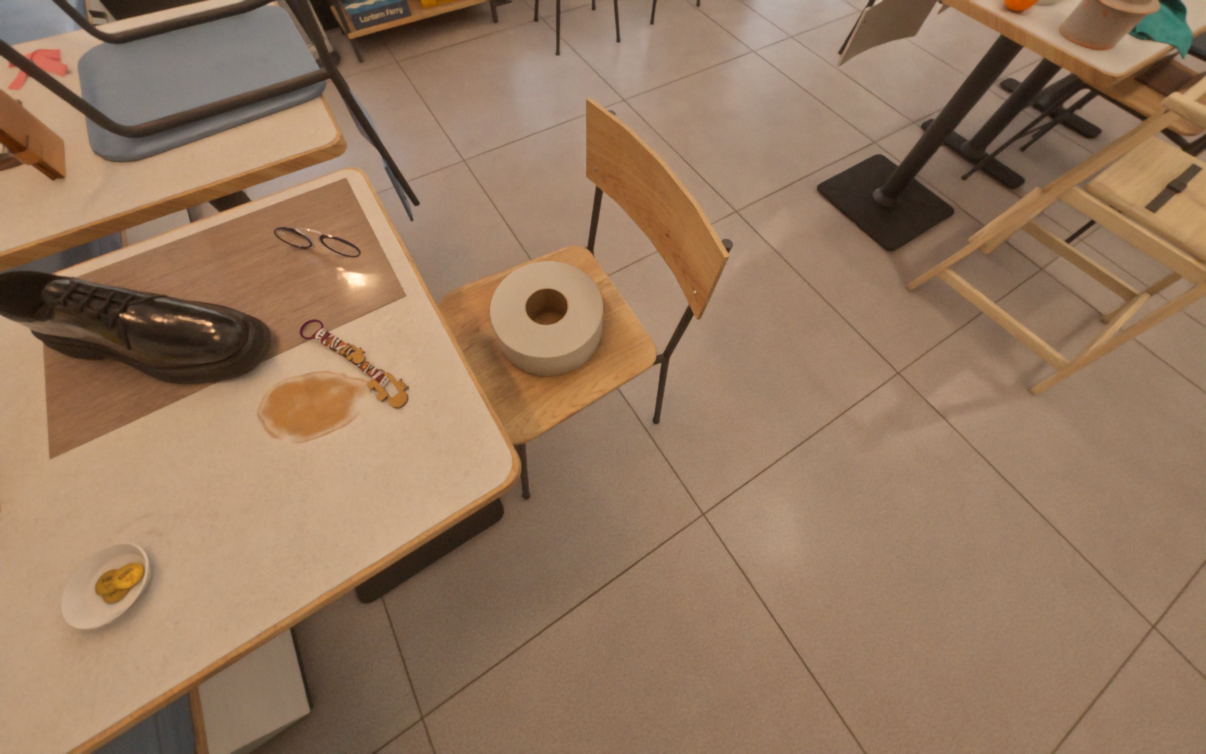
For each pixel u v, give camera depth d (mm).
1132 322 1513
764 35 2311
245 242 648
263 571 450
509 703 988
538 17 2341
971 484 1241
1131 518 1208
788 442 1285
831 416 1326
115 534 463
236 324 531
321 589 444
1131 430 1328
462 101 1992
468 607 1073
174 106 772
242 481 491
